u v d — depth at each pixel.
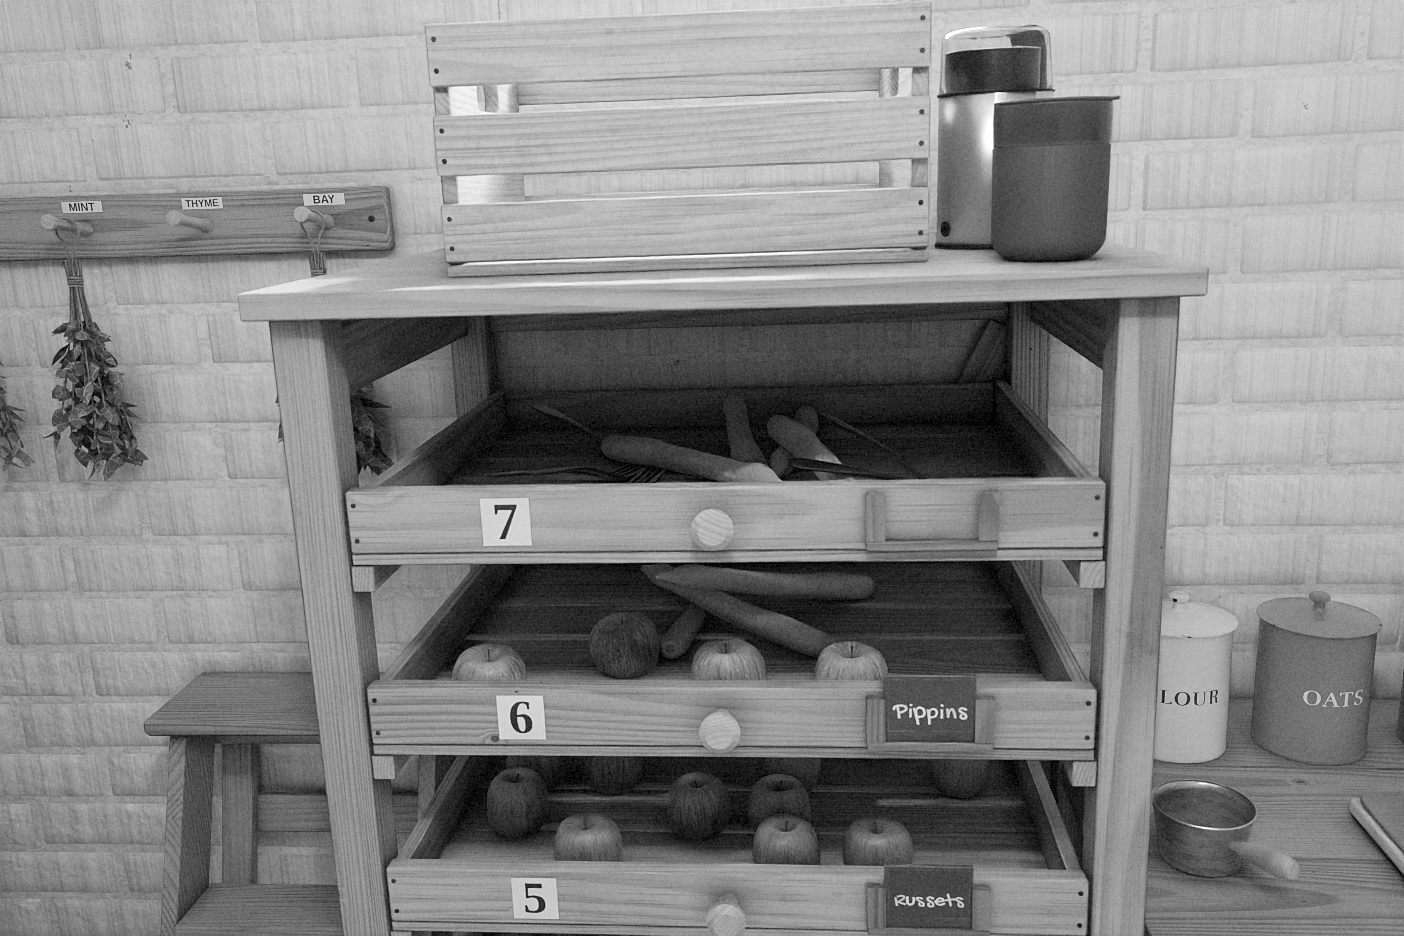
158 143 1.450
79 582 1.601
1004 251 0.946
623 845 1.179
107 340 1.450
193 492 1.555
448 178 0.991
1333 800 1.250
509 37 0.953
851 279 0.880
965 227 1.096
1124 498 0.923
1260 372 1.402
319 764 1.636
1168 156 1.353
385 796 1.071
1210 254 1.375
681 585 1.227
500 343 1.472
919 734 0.979
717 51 0.947
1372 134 1.333
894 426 1.396
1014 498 0.930
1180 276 0.860
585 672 1.183
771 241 0.981
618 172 1.413
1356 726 1.315
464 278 0.991
